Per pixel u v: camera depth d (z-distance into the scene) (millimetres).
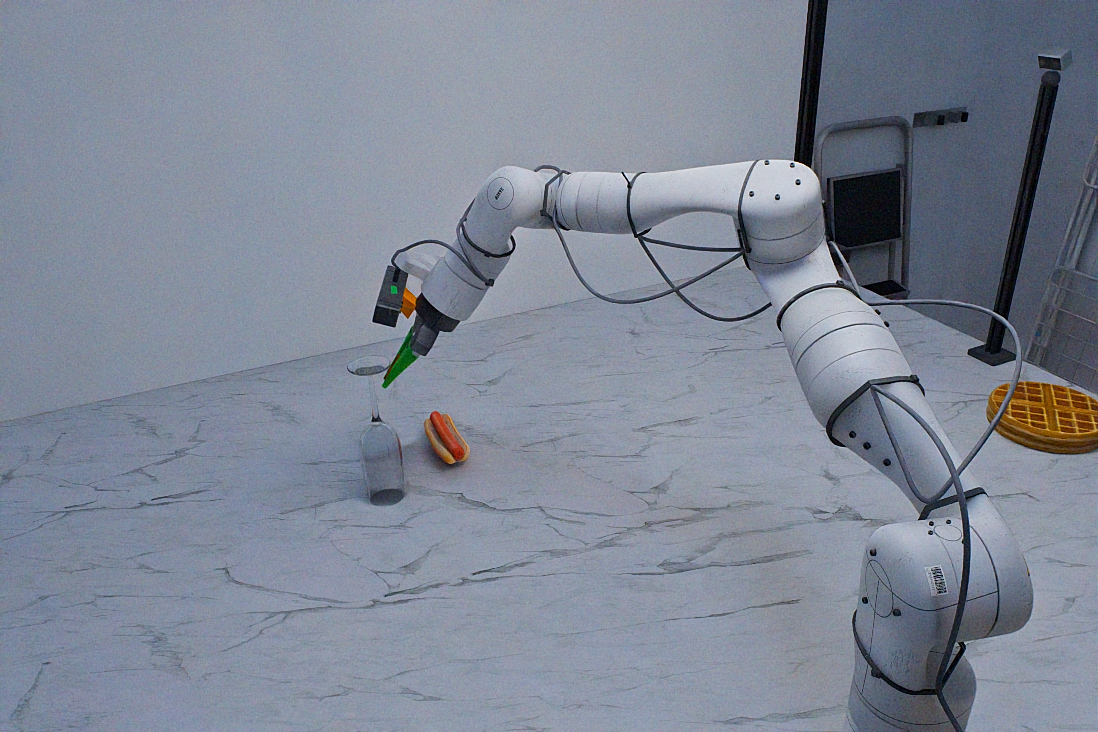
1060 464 1287
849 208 2902
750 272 2034
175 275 1535
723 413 1456
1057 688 913
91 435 1458
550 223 1077
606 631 1015
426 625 1033
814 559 1116
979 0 2875
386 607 1063
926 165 3079
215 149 1479
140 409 1534
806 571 1096
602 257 1894
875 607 656
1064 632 985
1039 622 1001
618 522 1200
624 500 1246
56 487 1320
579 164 1780
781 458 1329
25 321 1461
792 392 1513
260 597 1086
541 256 1830
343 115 1545
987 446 1338
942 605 607
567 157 1762
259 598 1084
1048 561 1095
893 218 2983
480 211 1048
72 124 1373
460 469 1331
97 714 925
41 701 943
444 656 988
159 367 1588
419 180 1652
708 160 1908
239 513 1247
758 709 906
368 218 1641
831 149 2881
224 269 1566
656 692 931
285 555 1159
